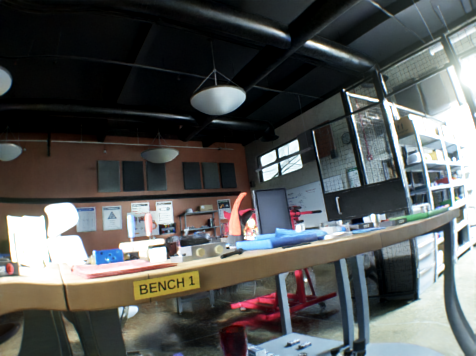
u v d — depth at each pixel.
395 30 5.406
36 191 7.609
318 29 4.160
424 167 3.332
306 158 8.710
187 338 2.905
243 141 11.297
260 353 1.578
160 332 3.195
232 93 4.708
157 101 7.301
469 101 2.226
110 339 0.445
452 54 2.329
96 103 5.979
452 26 4.880
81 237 7.949
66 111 5.673
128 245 1.375
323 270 6.287
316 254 0.663
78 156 8.440
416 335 1.738
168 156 7.410
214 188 10.406
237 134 10.422
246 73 5.348
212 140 10.018
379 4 4.614
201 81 6.639
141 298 0.459
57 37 4.437
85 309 0.412
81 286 0.419
